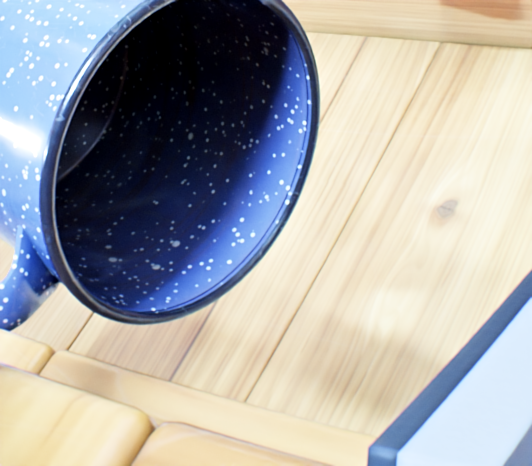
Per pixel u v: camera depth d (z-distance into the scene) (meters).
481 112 0.593
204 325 0.547
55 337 0.575
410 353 0.489
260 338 0.528
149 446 0.109
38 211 0.245
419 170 0.577
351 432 0.125
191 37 0.321
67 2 0.260
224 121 0.318
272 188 0.302
